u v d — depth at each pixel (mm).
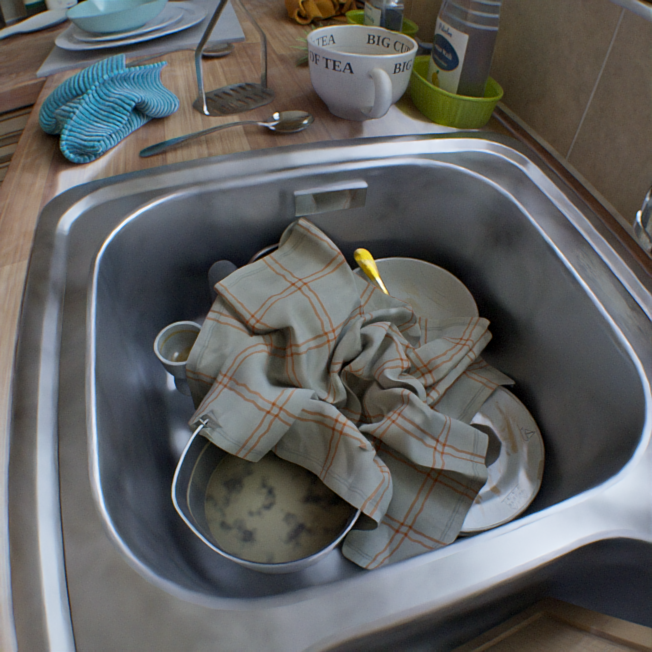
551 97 447
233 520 386
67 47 564
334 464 367
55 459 247
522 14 436
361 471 347
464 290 491
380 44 467
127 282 395
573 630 258
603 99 380
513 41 469
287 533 383
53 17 757
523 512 391
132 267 398
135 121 438
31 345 282
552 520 246
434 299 521
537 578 274
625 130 369
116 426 299
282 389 381
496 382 440
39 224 355
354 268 531
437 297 519
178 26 610
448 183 454
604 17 337
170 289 459
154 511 326
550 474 407
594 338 352
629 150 373
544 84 450
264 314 406
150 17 598
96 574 214
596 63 370
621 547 250
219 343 405
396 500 386
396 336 447
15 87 555
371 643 253
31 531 215
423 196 473
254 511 391
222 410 369
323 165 426
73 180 397
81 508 234
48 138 448
